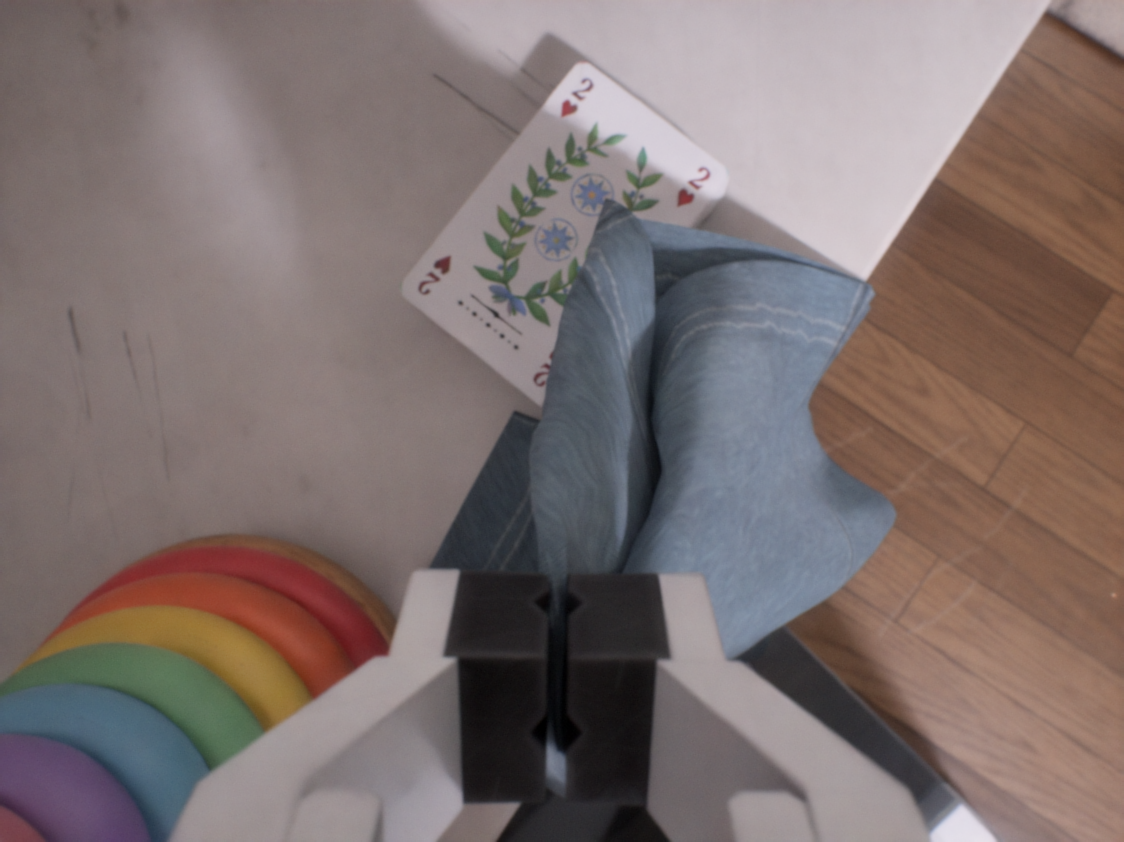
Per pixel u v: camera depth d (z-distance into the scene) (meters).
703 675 0.082
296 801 0.067
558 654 0.094
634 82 0.295
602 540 0.114
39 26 0.306
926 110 0.290
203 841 0.063
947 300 0.980
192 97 0.302
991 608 0.962
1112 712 0.951
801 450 0.313
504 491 0.288
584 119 0.278
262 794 0.067
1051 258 0.977
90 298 0.300
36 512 0.297
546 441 0.121
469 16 0.299
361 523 0.292
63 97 0.304
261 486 0.294
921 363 0.978
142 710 0.193
